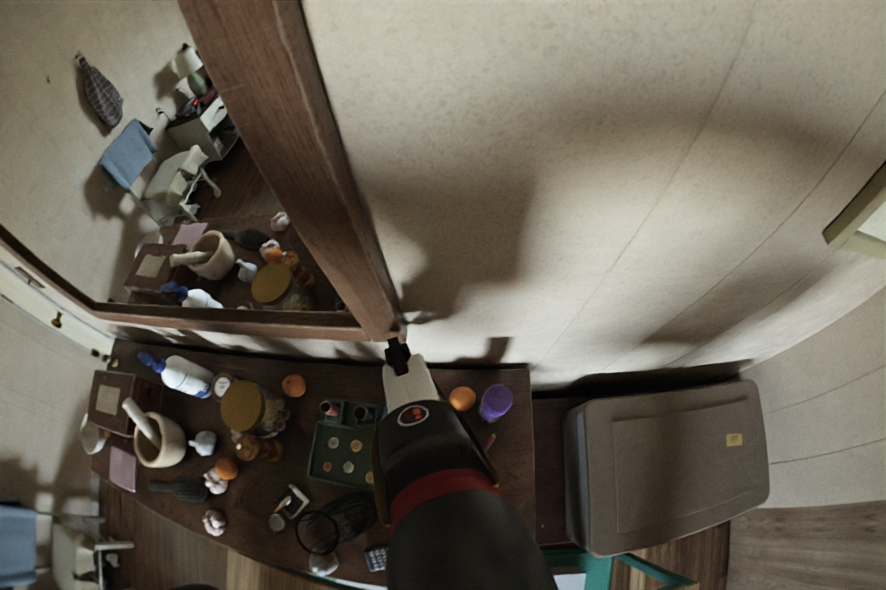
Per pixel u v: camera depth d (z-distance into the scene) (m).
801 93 0.111
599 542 0.561
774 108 0.132
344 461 0.564
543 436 0.871
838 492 0.344
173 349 0.676
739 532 0.897
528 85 0.161
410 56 0.147
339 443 0.581
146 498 0.476
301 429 0.596
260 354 0.698
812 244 0.251
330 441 0.581
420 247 0.308
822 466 0.444
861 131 0.103
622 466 0.641
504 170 0.221
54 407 0.842
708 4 0.092
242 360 0.667
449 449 0.190
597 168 0.212
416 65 0.152
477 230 0.284
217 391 0.580
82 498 0.845
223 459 0.519
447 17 0.127
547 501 0.779
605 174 0.217
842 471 0.358
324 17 0.122
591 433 0.689
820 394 0.529
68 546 0.471
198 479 0.509
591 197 0.239
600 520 0.587
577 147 0.198
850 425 0.380
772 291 0.365
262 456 0.510
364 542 0.490
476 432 0.595
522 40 0.137
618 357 0.646
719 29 0.103
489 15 0.125
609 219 0.261
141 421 0.465
